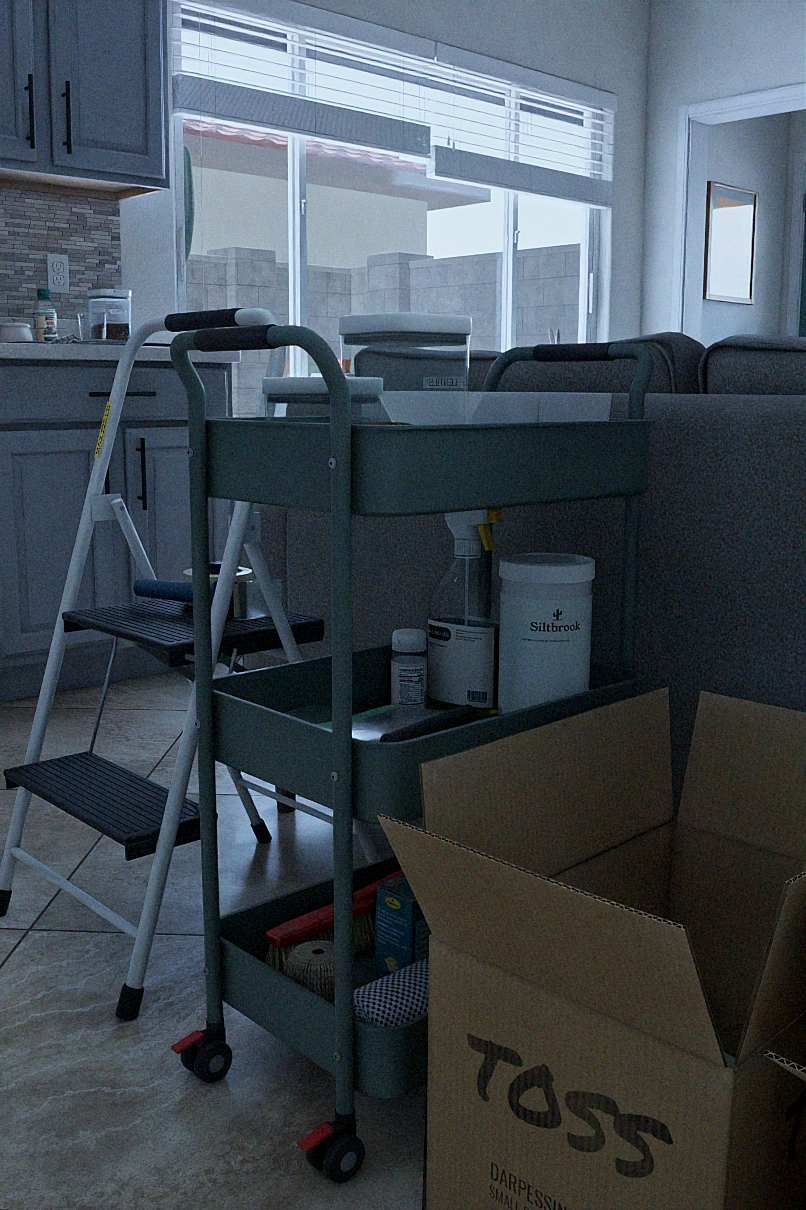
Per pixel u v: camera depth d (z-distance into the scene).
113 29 3.150
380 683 1.525
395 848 0.990
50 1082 1.338
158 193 3.674
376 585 1.854
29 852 2.016
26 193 3.371
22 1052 1.399
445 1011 1.051
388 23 4.210
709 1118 0.858
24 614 2.900
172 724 2.802
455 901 0.973
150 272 3.695
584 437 1.230
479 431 1.119
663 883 1.338
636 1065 0.902
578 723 1.201
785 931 0.816
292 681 1.423
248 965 1.308
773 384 1.436
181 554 3.188
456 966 1.033
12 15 2.959
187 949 1.671
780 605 1.333
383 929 1.404
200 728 1.284
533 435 1.174
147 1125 1.261
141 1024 1.468
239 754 1.268
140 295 3.683
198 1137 1.242
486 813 1.100
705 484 1.388
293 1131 1.255
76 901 1.824
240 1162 1.202
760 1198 0.906
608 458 1.263
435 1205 1.096
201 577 1.253
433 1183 1.094
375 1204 1.140
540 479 1.190
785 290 6.296
